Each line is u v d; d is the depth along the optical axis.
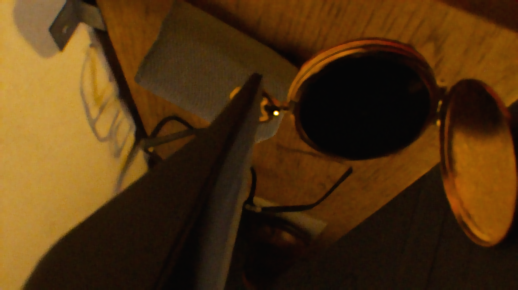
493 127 0.109
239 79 0.280
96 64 0.428
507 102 0.268
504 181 0.107
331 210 0.585
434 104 0.128
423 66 0.121
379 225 1.571
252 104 0.115
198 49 0.273
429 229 1.558
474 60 0.247
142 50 0.379
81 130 0.448
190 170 0.093
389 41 0.120
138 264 0.075
